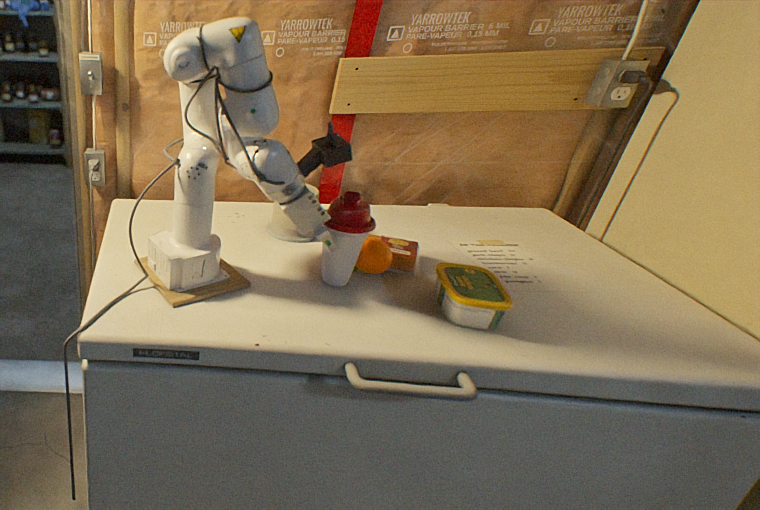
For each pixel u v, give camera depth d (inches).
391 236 49.77
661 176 49.80
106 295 40.80
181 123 57.76
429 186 59.62
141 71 55.65
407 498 40.94
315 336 36.52
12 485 64.28
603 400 36.02
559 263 45.62
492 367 34.73
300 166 37.58
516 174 58.94
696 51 47.56
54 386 77.91
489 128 56.36
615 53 51.71
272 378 37.02
